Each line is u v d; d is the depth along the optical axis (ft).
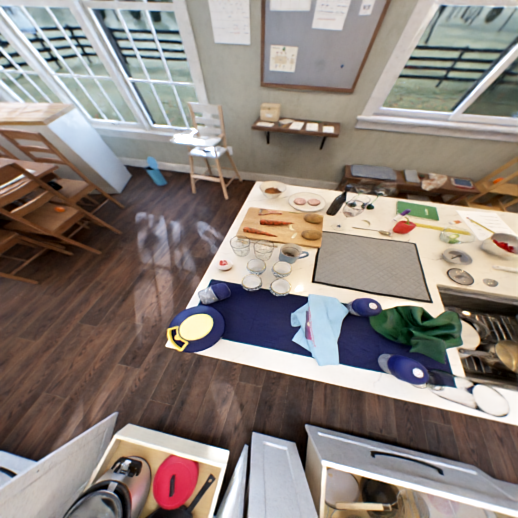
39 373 3.846
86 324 4.456
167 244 6.008
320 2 3.523
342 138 5.879
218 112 5.395
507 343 2.346
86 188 5.574
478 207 6.364
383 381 1.587
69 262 5.515
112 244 5.963
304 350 1.718
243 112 5.697
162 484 2.446
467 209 3.029
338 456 2.471
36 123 4.896
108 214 6.816
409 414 3.567
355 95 4.785
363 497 2.618
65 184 5.576
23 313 4.583
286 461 2.588
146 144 7.589
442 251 2.477
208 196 7.588
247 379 3.854
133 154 8.262
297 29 3.896
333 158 6.601
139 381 3.797
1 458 2.817
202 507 2.478
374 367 1.646
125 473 2.383
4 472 2.583
